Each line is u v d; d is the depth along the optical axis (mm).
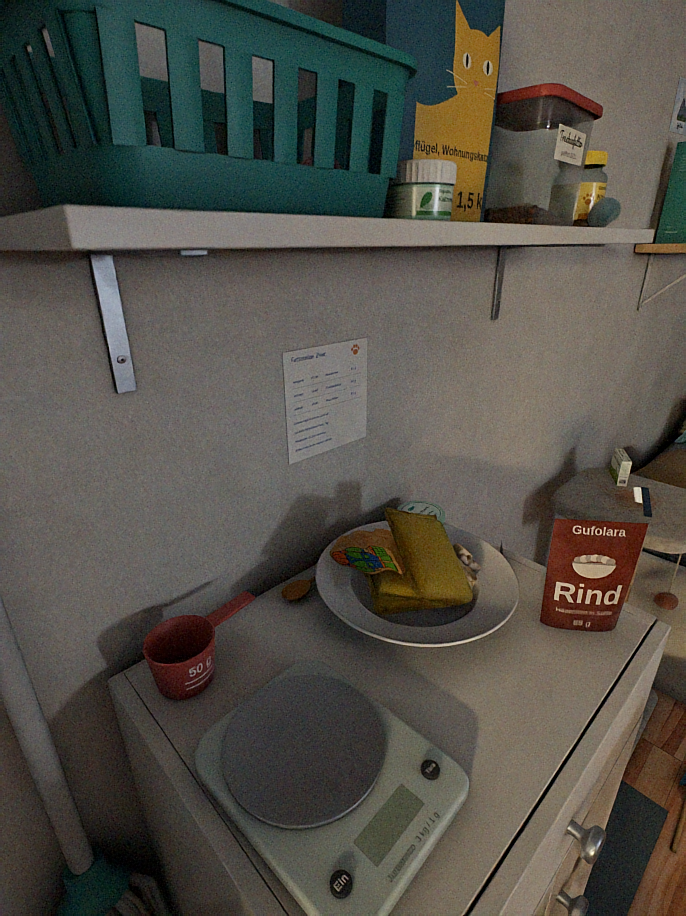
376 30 415
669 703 1387
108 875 530
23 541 423
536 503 1244
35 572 437
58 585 455
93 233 220
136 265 423
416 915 320
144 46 382
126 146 241
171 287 450
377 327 655
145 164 249
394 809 363
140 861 630
